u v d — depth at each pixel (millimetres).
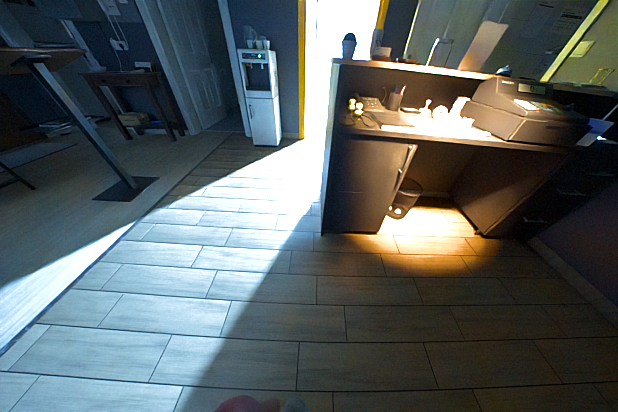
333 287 953
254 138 2200
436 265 1087
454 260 1122
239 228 1230
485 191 1238
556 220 1089
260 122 2063
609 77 901
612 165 813
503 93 796
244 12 1660
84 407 555
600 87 879
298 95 2188
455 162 1413
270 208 1404
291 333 777
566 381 675
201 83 2502
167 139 2355
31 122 2066
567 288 999
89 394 578
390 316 852
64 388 583
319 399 619
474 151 1340
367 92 1085
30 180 1499
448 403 622
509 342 779
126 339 708
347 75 1025
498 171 1148
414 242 1222
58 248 1004
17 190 1383
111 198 1362
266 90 1821
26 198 1316
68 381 597
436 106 1128
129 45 1818
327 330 795
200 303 843
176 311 807
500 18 1545
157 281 906
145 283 893
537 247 1204
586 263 967
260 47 1742
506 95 778
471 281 1012
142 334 727
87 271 911
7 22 1709
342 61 829
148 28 1716
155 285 890
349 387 649
